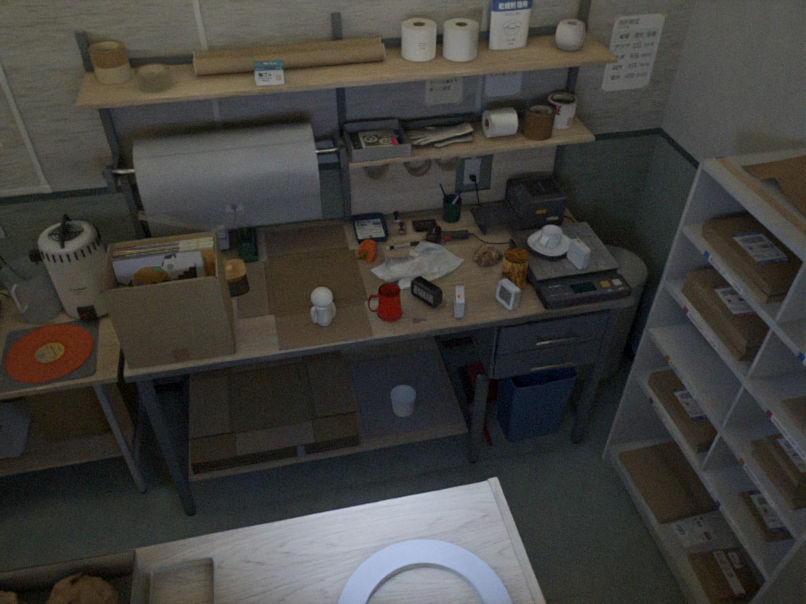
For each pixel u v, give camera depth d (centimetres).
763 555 208.7
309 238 276.7
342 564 108.6
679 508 272.2
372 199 283.5
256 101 248.7
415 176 271.9
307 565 108.5
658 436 302.0
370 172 271.5
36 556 269.2
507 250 247.8
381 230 280.3
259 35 233.8
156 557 109.4
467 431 296.6
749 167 202.7
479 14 245.8
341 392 300.8
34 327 258.3
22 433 282.4
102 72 214.3
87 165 250.4
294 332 235.3
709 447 236.3
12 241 263.7
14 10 212.7
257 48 226.3
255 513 283.9
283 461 283.3
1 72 222.5
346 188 275.9
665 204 300.5
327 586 105.9
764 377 201.8
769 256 198.7
